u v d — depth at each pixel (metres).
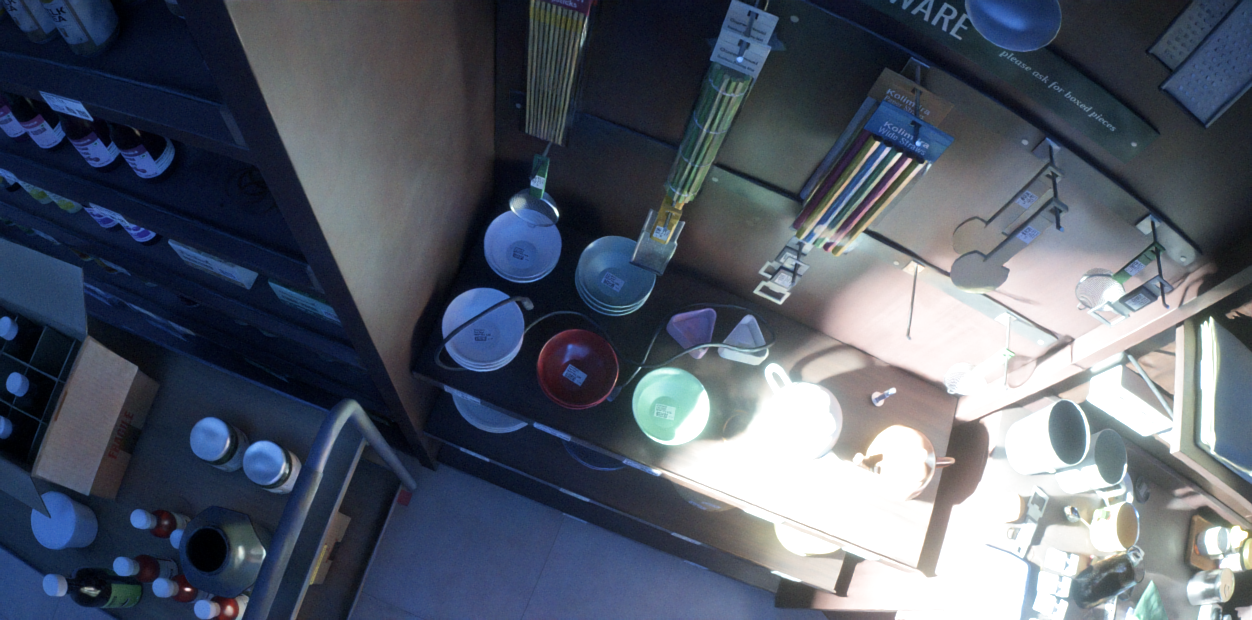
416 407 1.379
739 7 0.615
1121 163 0.561
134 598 1.149
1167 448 0.997
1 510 1.211
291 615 1.166
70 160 0.876
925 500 1.171
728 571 1.803
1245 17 0.251
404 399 1.252
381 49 0.585
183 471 1.243
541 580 1.910
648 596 1.902
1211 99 0.334
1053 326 0.881
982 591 1.038
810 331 1.244
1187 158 0.488
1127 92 0.481
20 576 1.861
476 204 1.184
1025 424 1.063
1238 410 0.600
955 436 1.276
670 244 0.991
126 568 1.018
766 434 1.197
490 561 1.920
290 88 0.474
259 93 0.443
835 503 1.169
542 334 1.232
